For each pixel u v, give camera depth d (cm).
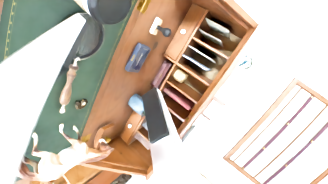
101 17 18.0
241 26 48.2
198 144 81.0
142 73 58.5
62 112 33.3
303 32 54.4
